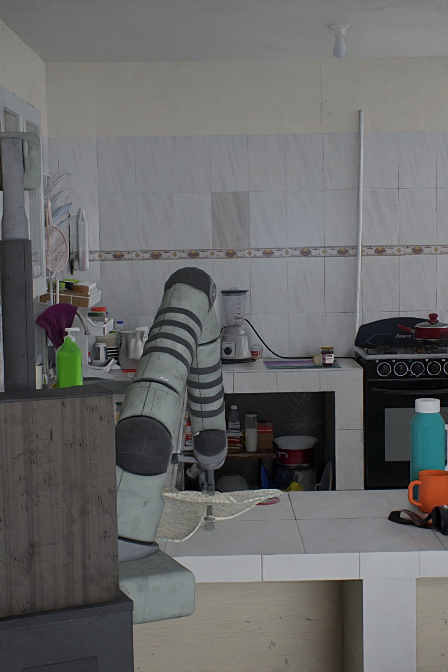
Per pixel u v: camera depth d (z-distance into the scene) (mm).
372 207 6268
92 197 6240
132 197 6248
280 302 6309
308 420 6370
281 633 3081
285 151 6235
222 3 4600
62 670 1799
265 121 6220
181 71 6190
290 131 6226
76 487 1804
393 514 2844
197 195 6251
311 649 3086
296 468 6165
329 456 6161
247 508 2971
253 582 3067
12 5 4560
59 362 4952
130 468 2082
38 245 3819
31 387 1930
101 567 1830
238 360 6140
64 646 1799
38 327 5714
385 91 6213
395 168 6251
